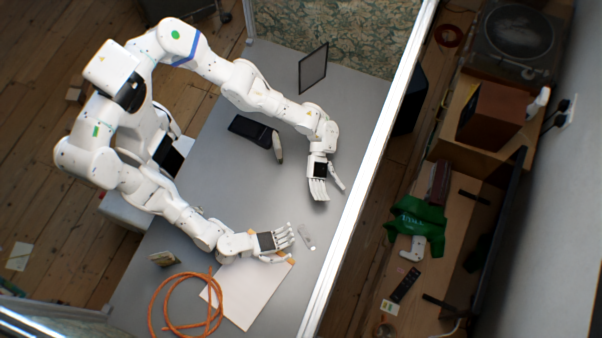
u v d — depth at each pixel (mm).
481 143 1817
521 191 1962
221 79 1478
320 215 1708
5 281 2378
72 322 1293
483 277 1461
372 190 2560
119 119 1280
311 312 871
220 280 1613
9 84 2846
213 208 1723
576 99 1757
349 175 1766
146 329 1565
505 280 1754
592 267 1204
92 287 2380
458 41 2926
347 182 1755
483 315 1837
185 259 1653
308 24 1794
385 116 1031
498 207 1594
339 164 1783
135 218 2124
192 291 1611
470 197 2002
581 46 1928
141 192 1475
